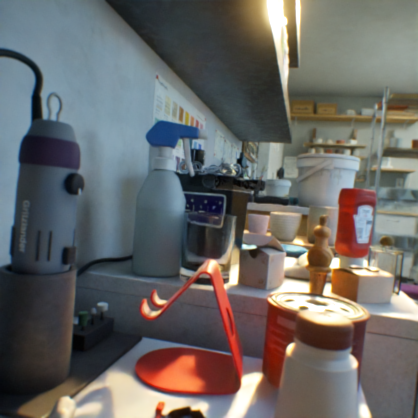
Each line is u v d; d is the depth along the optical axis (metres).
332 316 0.247
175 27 0.648
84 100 0.550
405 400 0.423
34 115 0.320
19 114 0.429
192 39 0.692
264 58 0.755
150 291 0.497
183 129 0.535
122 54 0.646
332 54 3.634
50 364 0.311
